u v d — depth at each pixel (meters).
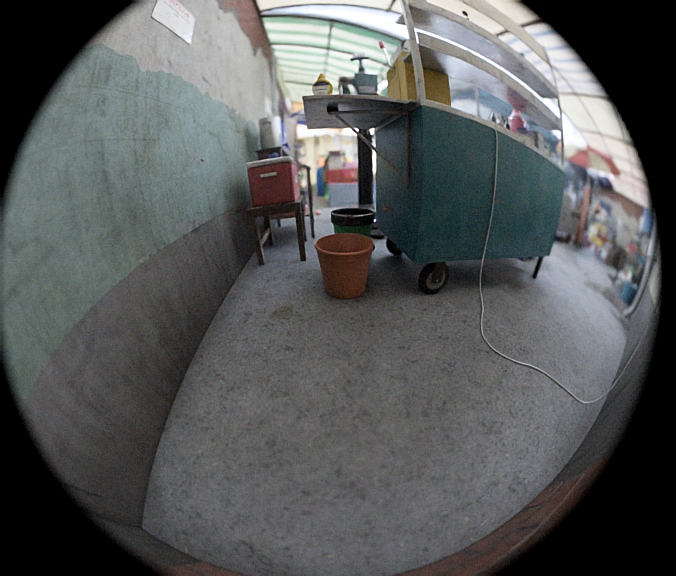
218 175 0.917
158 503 0.148
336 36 1.299
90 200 0.207
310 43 1.532
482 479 0.214
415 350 0.639
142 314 0.412
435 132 0.514
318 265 1.272
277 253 1.504
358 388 0.538
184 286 0.648
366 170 1.580
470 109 3.599
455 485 0.232
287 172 1.062
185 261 0.662
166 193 0.519
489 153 0.534
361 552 0.133
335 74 2.416
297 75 2.622
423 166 0.583
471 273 1.068
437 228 0.706
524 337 0.564
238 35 0.649
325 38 1.373
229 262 1.089
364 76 1.016
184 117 0.513
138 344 0.375
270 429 0.430
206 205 0.819
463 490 0.211
